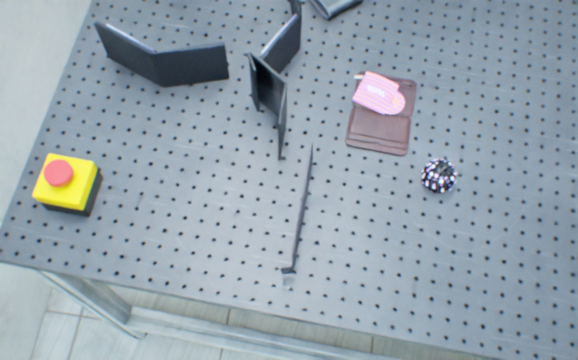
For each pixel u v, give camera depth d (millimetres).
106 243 854
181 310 1604
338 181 900
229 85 961
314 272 845
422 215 894
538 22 1024
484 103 959
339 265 849
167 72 920
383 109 936
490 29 1016
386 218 879
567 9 1036
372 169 909
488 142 932
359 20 1017
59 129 924
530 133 939
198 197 885
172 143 919
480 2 1038
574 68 989
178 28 1002
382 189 897
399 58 989
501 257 859
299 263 849
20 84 1302
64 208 849
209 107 945
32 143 1394
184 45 989
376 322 819
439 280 844
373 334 818
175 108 943
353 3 1013
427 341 811
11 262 841
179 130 928
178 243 857
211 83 962
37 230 860
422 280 844
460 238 869
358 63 983
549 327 822
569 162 921
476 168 914
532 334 818
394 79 965
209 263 846
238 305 824
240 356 1561
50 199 822
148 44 989
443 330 817
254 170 904
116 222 879
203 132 927
